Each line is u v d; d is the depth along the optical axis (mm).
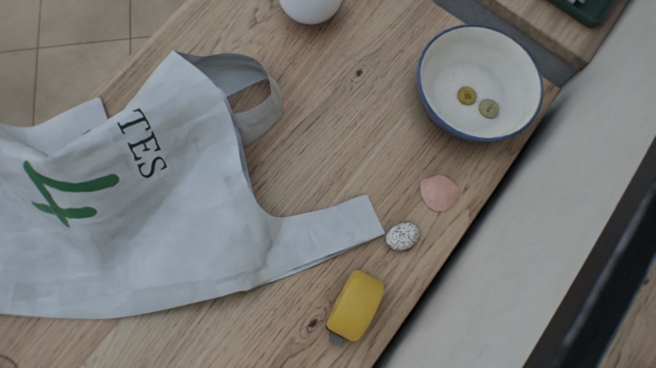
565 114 524
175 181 479
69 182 411
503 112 557
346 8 590
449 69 569
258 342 476
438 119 506
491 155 548
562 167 398
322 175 529
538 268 297
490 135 535
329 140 540
